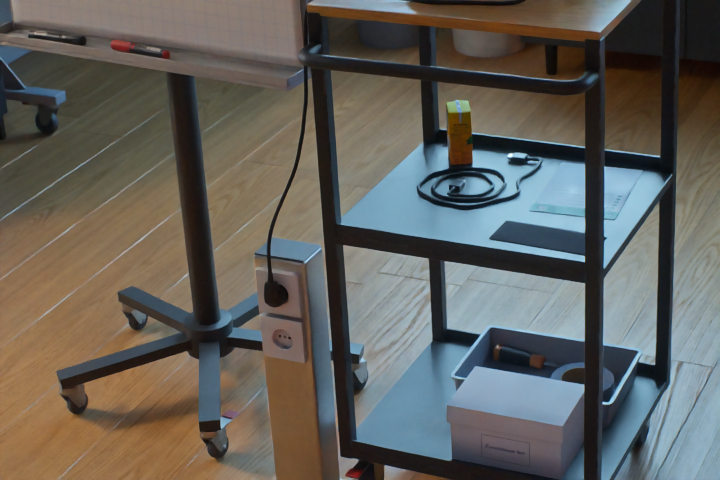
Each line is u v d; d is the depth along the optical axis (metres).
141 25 2.997
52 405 3.339
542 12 2.453
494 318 3.562
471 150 2.941
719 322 3.485
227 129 4.651
